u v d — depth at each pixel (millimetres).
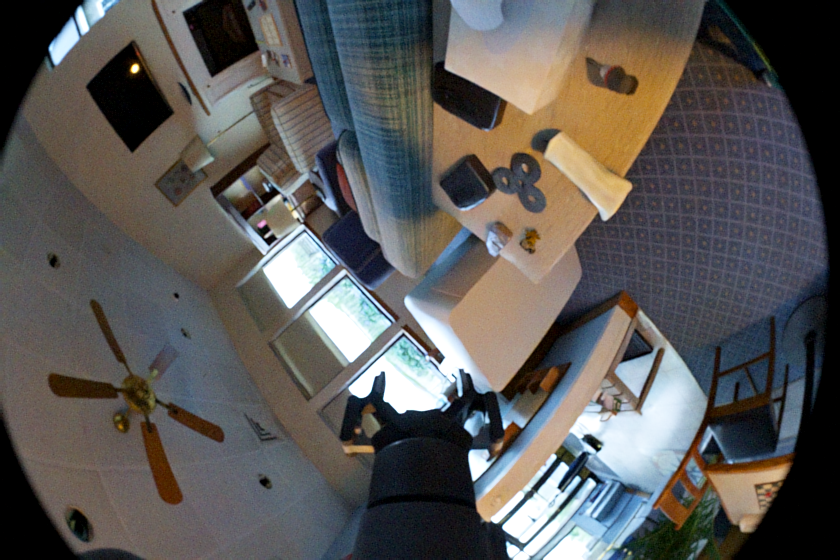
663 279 849
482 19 141
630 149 201
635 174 713
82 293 893
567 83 207
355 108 434
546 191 357
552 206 367
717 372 556
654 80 119
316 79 439
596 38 135
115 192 1547
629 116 175
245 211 3319
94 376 730
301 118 1828
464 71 224
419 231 762
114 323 1189
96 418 577
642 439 1627
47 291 483
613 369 1040
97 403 648
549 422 928
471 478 144
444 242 995
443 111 394
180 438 1208
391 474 137
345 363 3230
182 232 2697
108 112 918
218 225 3144
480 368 1030
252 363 3191
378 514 110
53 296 542
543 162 324
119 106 999
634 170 706
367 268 2065
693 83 264
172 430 1187
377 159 530
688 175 498
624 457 2139
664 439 1307
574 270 1264
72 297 759
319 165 1700
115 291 1362
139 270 1939
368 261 2060
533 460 870
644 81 130
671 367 1013
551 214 380
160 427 1091
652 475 1708
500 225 485
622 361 1402
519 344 1120
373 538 95
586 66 172
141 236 2161
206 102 1686
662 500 430
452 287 1046
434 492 119
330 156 1661
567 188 320
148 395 856
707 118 297
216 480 1210
